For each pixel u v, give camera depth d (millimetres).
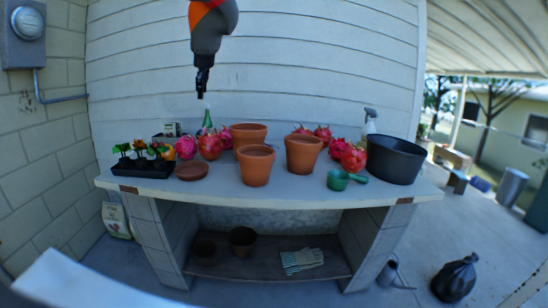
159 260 754
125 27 762
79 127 879
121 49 814
